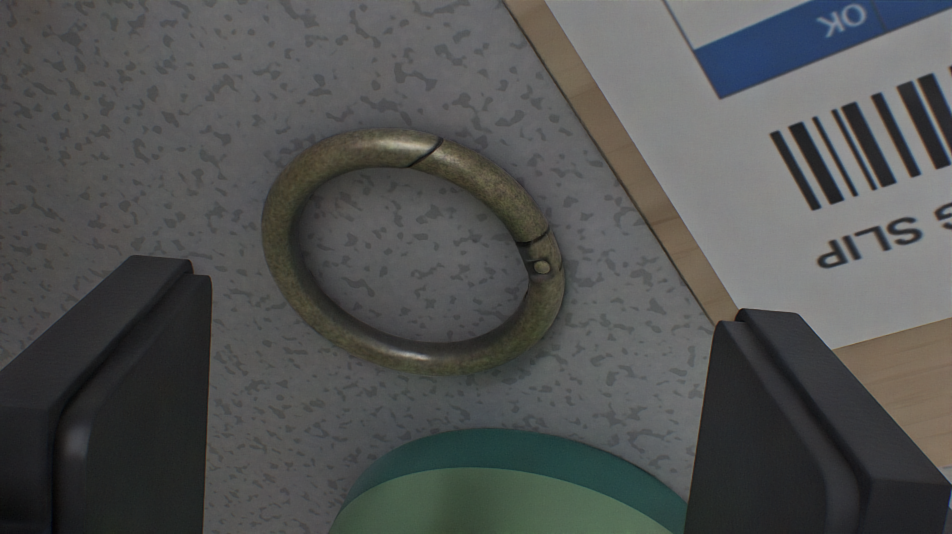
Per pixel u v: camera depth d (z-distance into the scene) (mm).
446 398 213
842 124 157
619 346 196
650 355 196
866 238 167
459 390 211
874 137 157
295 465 235
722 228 172
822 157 161
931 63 148
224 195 193
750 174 165
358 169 177
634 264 184
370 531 203
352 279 199
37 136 194
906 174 159
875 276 171
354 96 175
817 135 158
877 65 150
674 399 201
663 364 196
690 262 178
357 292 201
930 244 166
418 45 167
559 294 185
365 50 169
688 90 158
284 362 216
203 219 198
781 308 179
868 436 81
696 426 204
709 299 181
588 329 195
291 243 190
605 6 153
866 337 179
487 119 173
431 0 162
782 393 91
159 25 174
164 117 185
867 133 157
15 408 72
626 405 205
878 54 149
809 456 80
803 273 174
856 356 182
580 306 192
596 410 207
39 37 180
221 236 199
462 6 162
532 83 167
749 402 97
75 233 206
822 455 80
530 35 159
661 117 162
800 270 173
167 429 97
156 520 96
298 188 181
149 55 178
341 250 195
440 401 214
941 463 193
